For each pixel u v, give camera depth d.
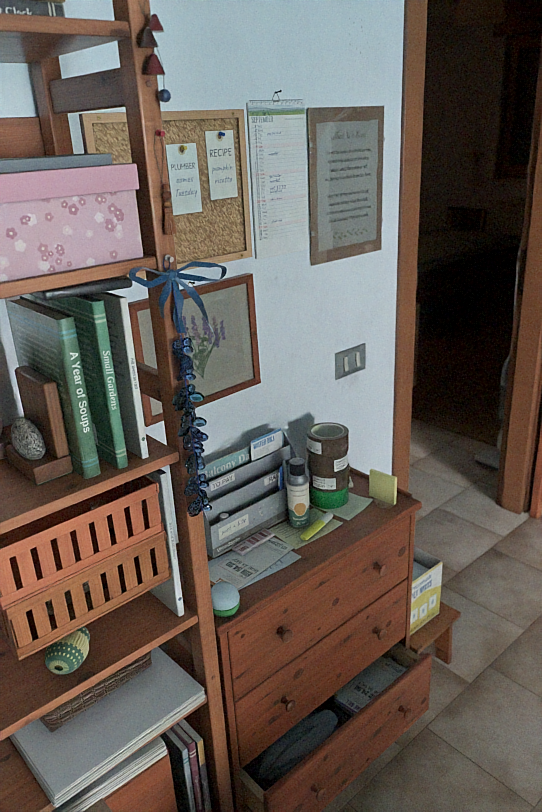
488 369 4.490
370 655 1.706
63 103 1.010
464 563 2.546
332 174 1.551
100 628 1.152
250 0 1.294
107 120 1.150
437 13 7.092
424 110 7.549
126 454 0.999
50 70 1.026
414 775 1.731
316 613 1.491
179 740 1.305
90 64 1.120
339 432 1.636
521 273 2.523
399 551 1.665
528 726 1.853
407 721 1.751
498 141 7.030
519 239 5.993
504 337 5.124
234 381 1.517
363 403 1.884
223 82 1.302
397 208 1.757
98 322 0.909
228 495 1.489
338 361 1.752
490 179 7.141
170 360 0.987
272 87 1.383
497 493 2.900
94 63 1.124
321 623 1.515
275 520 1.586
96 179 0.842
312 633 1.502
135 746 1.135
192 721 1.535
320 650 1.542
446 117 7.370
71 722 1.170
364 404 1.888
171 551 1.116
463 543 2.666
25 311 0.957
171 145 1.250
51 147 1.068
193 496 1.089
